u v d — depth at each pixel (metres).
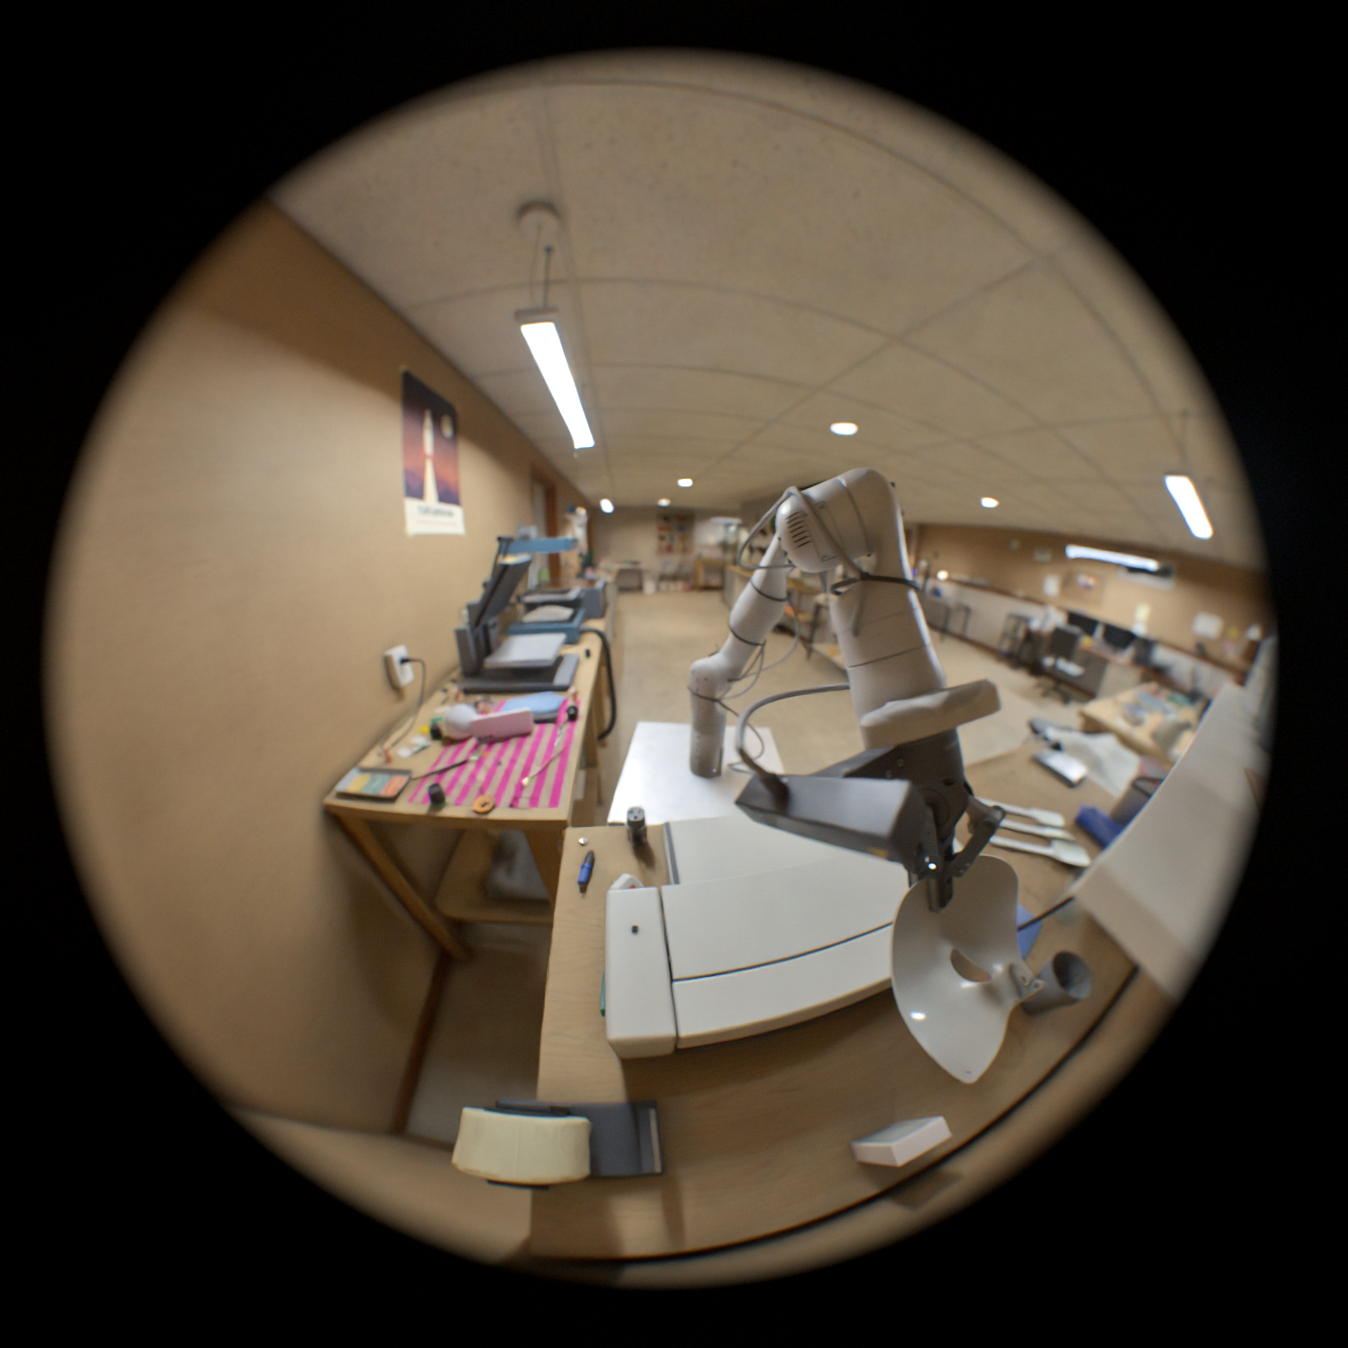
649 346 1.070
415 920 0.779
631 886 0.431
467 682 1.107
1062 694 2.820
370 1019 0.447
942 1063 0.086
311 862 0.470
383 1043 0.443
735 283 0.661
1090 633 2.559
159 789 0.186
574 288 0.679
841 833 0.131
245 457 0.313
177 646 0.239
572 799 0.676
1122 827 0.333
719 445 2.582
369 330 0.513
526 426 1.946
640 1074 0.219
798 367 1.145
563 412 1.137
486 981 0.841
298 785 0.484
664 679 3.421
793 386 1.344
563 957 0.351
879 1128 0.130
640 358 1.171
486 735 0.821
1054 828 0.425
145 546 0.166
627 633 5.026
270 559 0.424
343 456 0.580
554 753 0.796
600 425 2.068
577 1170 0.092
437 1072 0.511
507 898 0.934
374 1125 0.261
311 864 0.468
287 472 0.424
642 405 1.736
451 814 0.578
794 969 0.240
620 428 2.164
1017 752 0.690
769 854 0.477
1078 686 2.858
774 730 2.497
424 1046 0.567
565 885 0.462
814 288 0.625
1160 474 0.614
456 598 1.326
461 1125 0.103
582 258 0.554
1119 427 0.561
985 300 0.421
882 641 0.198
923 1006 0.132
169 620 0.222
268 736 0.424
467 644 1.114
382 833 0.646
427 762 0.725
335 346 0.430
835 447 2.248
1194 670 1.215
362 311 0.459
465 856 1.072
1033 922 0.208
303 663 0.532
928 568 5.426
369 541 0.744
